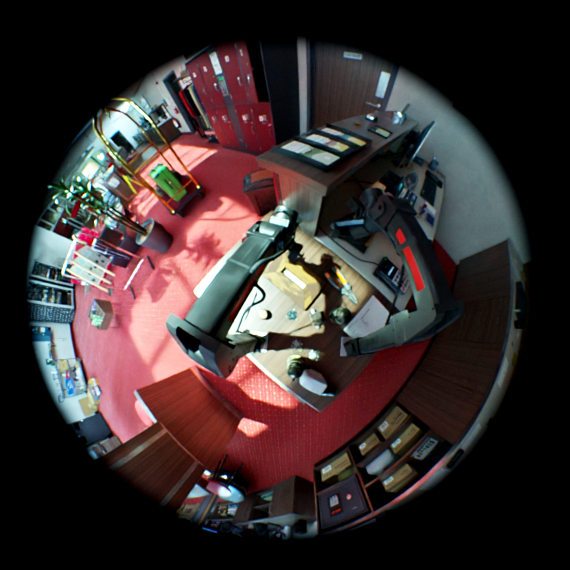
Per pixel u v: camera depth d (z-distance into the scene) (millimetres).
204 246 1577
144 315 1492
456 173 545
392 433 693
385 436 718
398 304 537
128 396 1256
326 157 342
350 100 703
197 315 159
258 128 1280
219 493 523
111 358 1423
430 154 632
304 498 564
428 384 732
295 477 848
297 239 644
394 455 516
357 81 451
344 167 336
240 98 869
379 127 398
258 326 582
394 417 817
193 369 1226
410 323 170
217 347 136
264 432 1084
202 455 502
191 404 847
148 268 1638
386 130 388
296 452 989
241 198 1679
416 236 168
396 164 710
